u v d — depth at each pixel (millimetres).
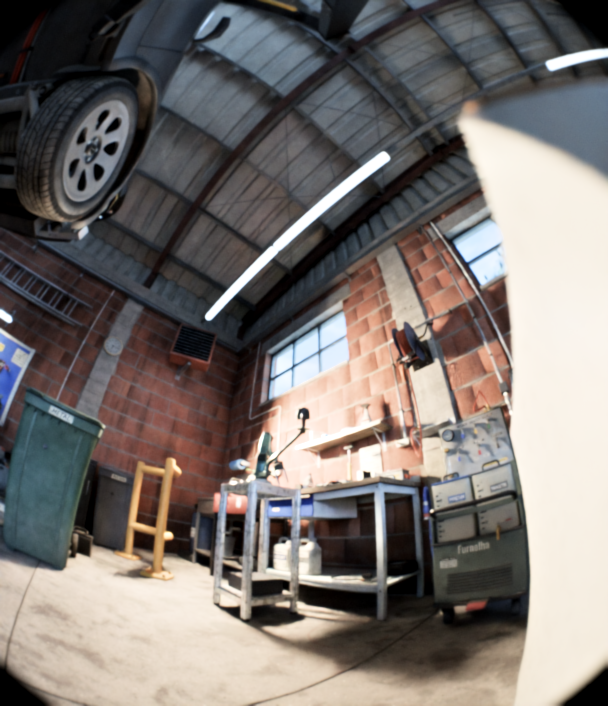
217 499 2401
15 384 2053
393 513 1780
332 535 2053
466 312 2067
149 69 639
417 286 2625
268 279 5073
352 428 2296
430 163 3276
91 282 3450
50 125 412
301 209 4087
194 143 3054
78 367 2900
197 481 3528
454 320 2133
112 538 1913
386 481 1427
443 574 821
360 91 2603
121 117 777
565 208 63
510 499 798
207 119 2786
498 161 97
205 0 396
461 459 1343
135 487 2232
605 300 60
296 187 3812
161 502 1827
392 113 2859
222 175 3505
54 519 877
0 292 2122
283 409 3417
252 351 4871
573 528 119
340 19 872
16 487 773
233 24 1590
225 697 258
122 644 373
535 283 137
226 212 4013
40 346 2526
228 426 4329
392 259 3070
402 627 779
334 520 2123
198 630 705
